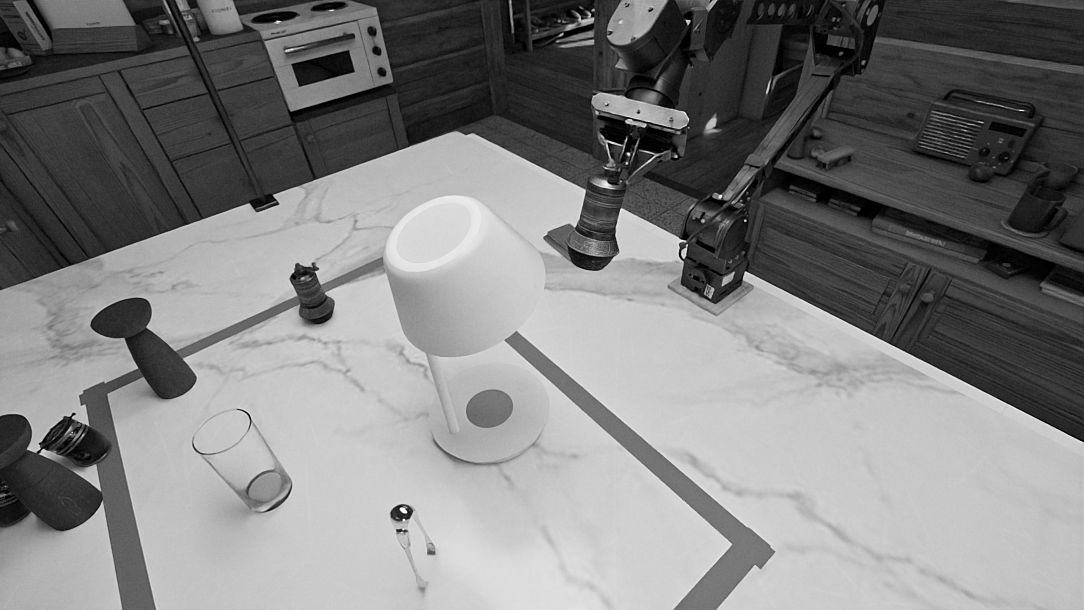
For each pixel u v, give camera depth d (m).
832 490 0.694
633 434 0.776
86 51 1.875
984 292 1.459
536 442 0.774
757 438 0.760
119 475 0.768
